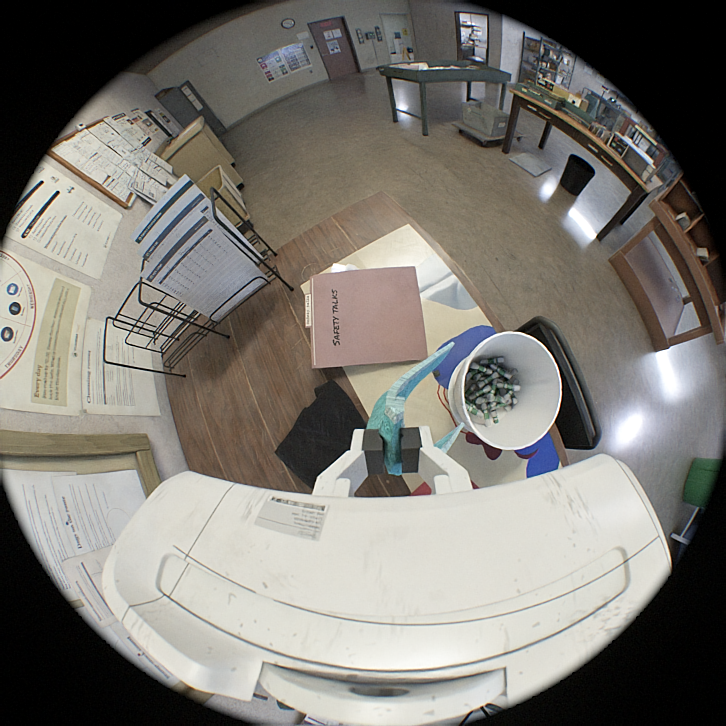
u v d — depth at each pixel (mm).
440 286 539
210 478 73
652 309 728
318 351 532
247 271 516
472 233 1338
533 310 1171
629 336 921
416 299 528
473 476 450
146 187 835
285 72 2159
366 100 2065
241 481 573
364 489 500
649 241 720
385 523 54
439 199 1438
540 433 298
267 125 2506
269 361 610
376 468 101
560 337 395
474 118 1241
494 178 1371
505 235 1282
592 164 1107
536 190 1267
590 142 488
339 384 556
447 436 191
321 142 1920
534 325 469
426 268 556
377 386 534
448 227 1384
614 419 892
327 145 1876
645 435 747
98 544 166
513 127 1026
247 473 572
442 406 495
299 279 634
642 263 765
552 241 1188
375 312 532
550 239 1193
